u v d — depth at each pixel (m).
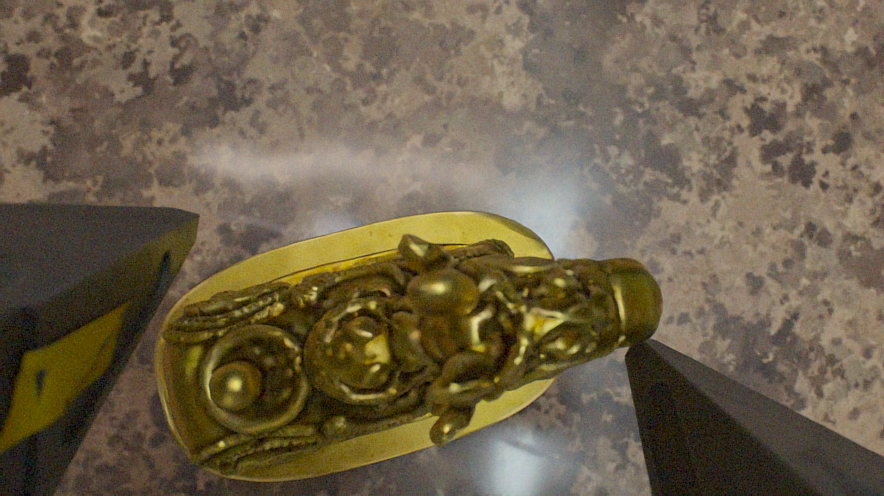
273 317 0.112
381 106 0.202
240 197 0.198
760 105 0.208
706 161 0.206
